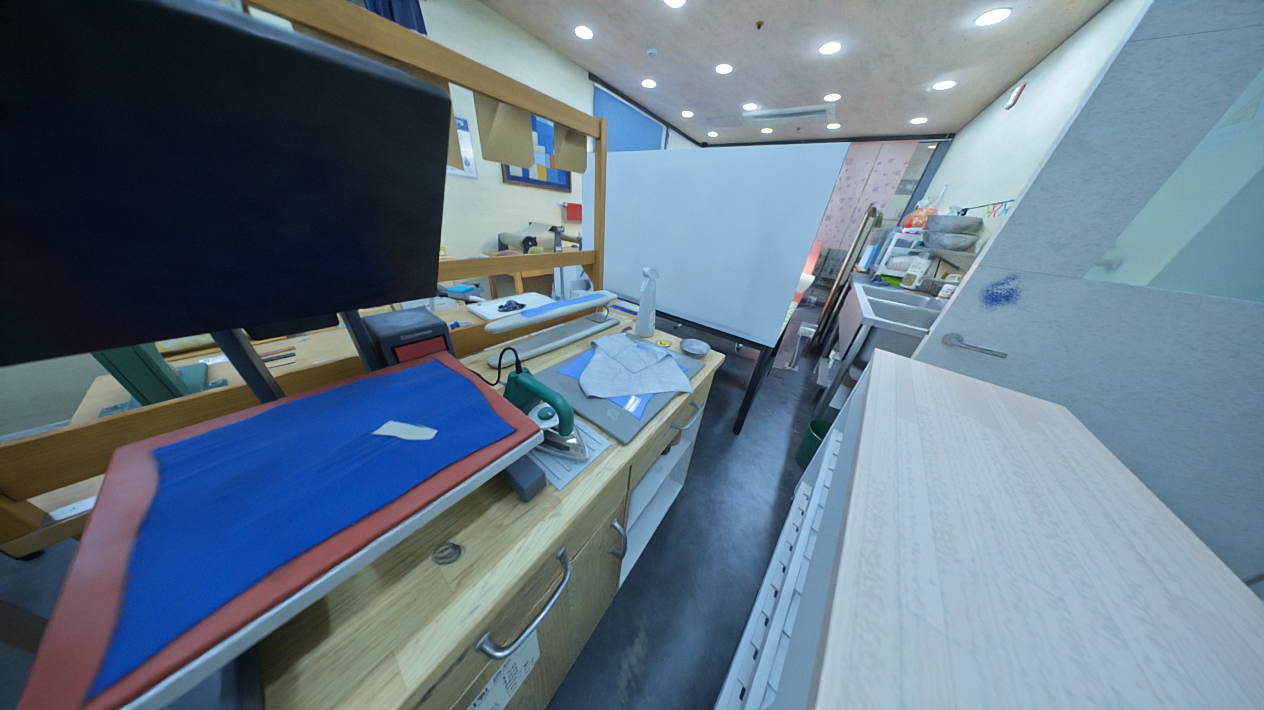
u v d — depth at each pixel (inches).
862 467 18.34
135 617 6.98
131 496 9.51
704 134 177.37
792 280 48.32
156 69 6.01
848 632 10.67
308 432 12.52
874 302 66.15
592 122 33.99
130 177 6.99
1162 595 12.88
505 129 28.01
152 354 21.77
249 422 12.69
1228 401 27.03
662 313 68.92
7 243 6.73
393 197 11.14
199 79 6.42
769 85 106.64
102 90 5.85
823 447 44.79
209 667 6.87
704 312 60.98
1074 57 61.46
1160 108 24.33
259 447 11.64
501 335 34.10
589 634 30.47
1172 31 22.97
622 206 64.83
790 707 11.02
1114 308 29.16
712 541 44.69
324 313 13.82
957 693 9.46
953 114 113.46
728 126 157.29
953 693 9.46
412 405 14.71
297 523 9.21
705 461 59.32
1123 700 9.65
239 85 6.81
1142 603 12.50
